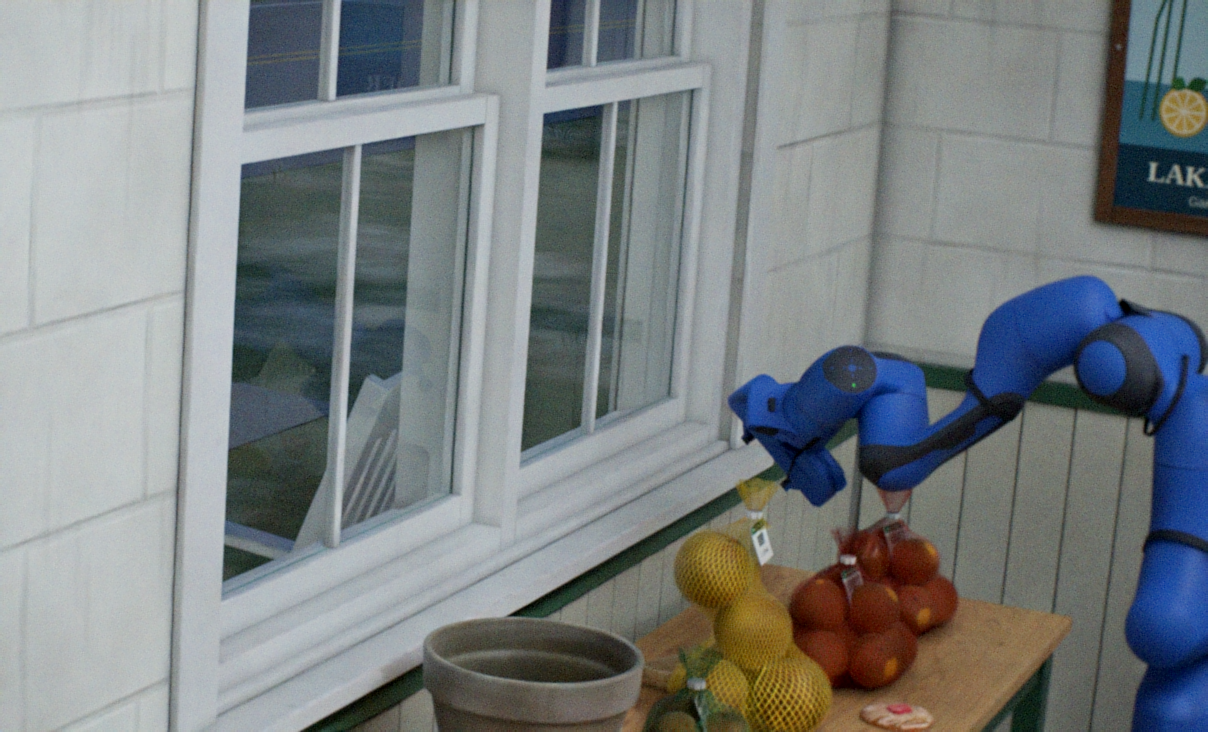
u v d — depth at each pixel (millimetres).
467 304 3391
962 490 4735
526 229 3399
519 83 3359
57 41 2357
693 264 4099
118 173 2479
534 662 3061
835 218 4530
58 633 2491
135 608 2613
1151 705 3199
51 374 2423
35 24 2322
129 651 2613
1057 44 4550
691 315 4122
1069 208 4581
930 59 4659
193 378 2632
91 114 2424
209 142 2597
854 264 4670
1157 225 4491
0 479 2370
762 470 4160
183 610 2675
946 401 4722
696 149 4049
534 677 3060
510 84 3364
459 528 3441
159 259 2566
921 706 3483
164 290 2582
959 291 4694
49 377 2420
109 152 2460
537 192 3415
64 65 2373
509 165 3381
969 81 4632
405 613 3180
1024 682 3824
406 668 3062
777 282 4289
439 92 3299
